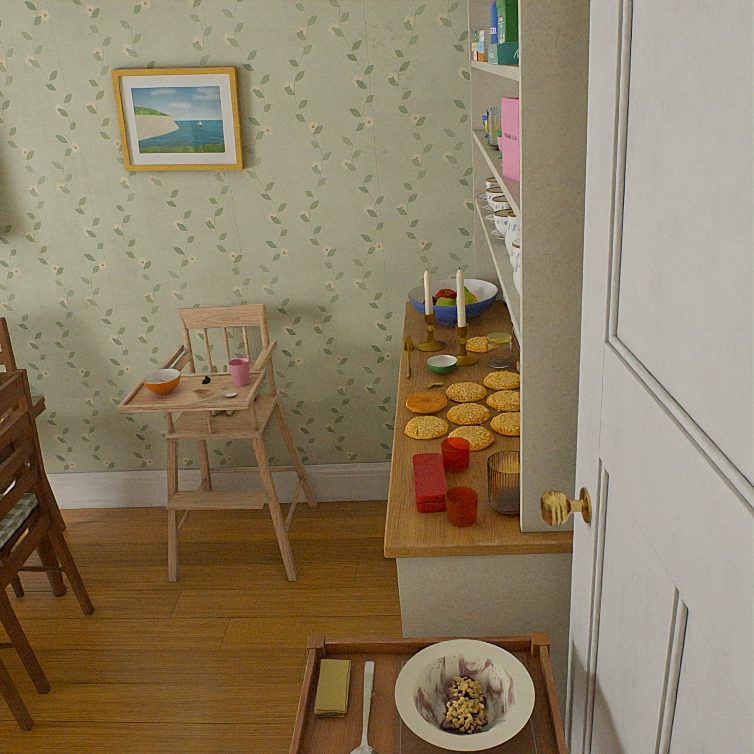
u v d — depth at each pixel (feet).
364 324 8.878
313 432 9.550
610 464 3.088
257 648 7.501
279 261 8.624
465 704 3.559
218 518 9.752
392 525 4.449
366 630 7.613
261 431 8.044
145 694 7.047
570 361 3.809
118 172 8.316
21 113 8.112
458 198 8.176
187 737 6.545
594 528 3.423
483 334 7.265
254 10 7.519
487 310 7.913
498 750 3.478
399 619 7.722
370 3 7.418
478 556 4.305
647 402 2.583
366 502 9.814
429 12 7.415
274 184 8.253
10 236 8.723
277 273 8.687
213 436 8.035
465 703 3.563
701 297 2.160
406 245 8.439
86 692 7.124
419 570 4.378
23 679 7.342
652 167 2.449
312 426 9.514
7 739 6.661
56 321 9.148
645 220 2.557
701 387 2.213
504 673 3.730
